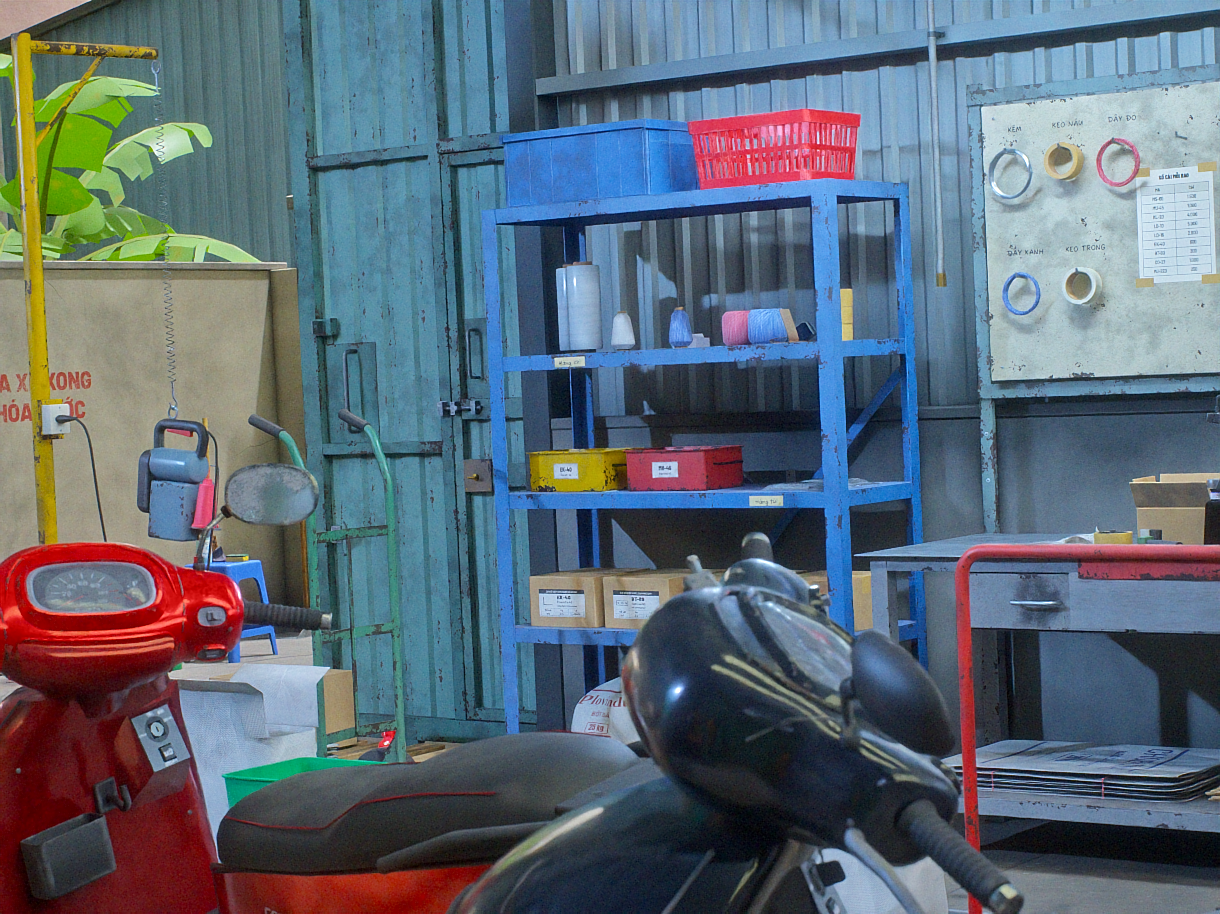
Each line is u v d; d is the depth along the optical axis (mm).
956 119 7360
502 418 7640
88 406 12444
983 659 7163
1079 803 6382
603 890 2461
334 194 8997
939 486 7337
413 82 8755
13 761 3830
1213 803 6301
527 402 8202
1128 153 6880
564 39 8172
